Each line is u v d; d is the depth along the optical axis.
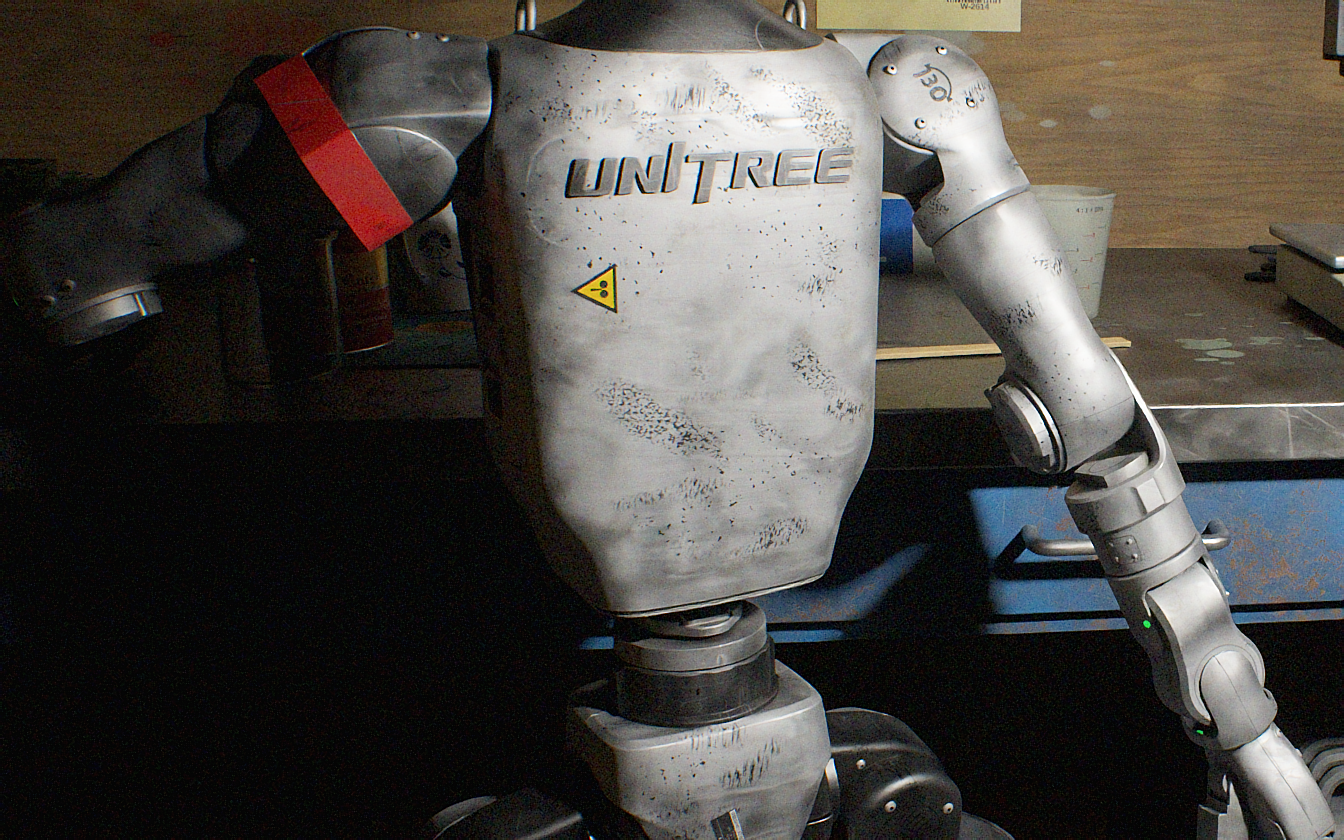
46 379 1.014
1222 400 1.047
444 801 1.767
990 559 1.074
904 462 1.008
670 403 0.787
